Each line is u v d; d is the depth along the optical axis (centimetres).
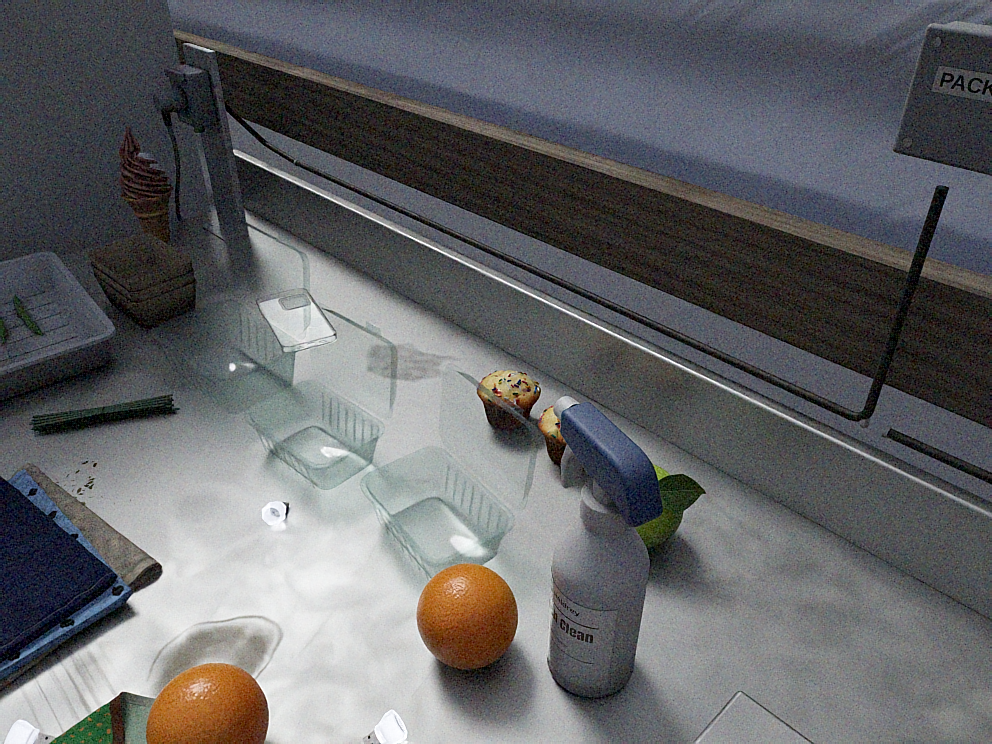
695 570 70.7
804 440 72.8
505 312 98.5
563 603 55.4
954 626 65.3
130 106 136.2
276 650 63.7
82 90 129.8
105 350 97.6
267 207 136.3
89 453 84.7
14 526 72.2
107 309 111.5
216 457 84.1
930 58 55.2
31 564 68.3
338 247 123.3
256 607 67.4
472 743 57.0
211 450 85.1
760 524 75.5
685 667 62.3
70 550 69.5
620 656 57.4
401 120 106.9
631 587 53.4
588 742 57.0
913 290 61.6
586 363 91.1
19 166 127.9
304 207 126.4
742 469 79.8
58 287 114.6
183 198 149.9
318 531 74.9
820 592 68.5
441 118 101.0
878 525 70.5
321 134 123.4
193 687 52.0
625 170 84.3
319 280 118.7
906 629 65.1
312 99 121.3
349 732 57.7
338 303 112.7
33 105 125.7
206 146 129.3
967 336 63.1
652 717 58.7
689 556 72.1
